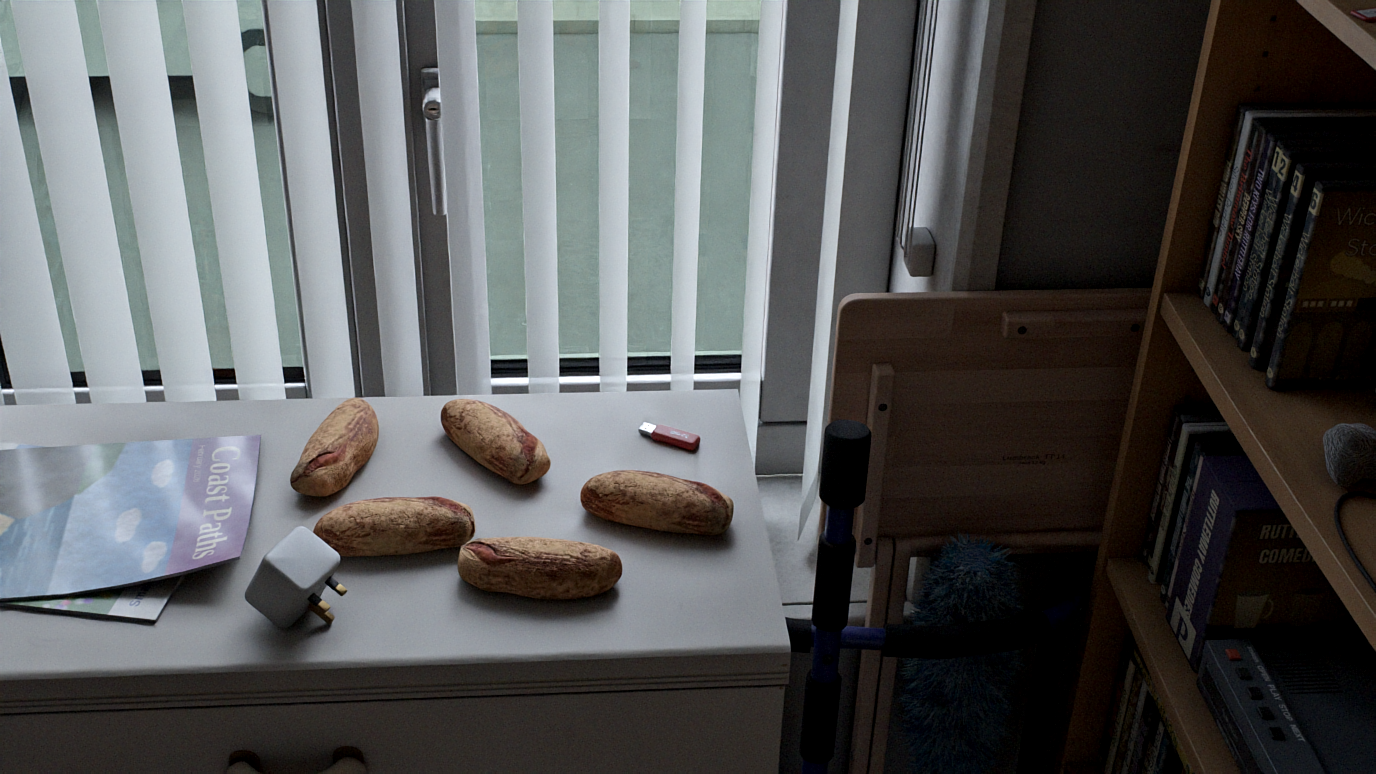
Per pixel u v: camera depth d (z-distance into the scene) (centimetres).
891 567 177.4
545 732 128.3
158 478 141.2
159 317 170.2
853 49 167.6
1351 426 123.5
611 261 173.4
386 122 164.4
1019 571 185.2
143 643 124.1
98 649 123.4
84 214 166.5
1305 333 134.4
